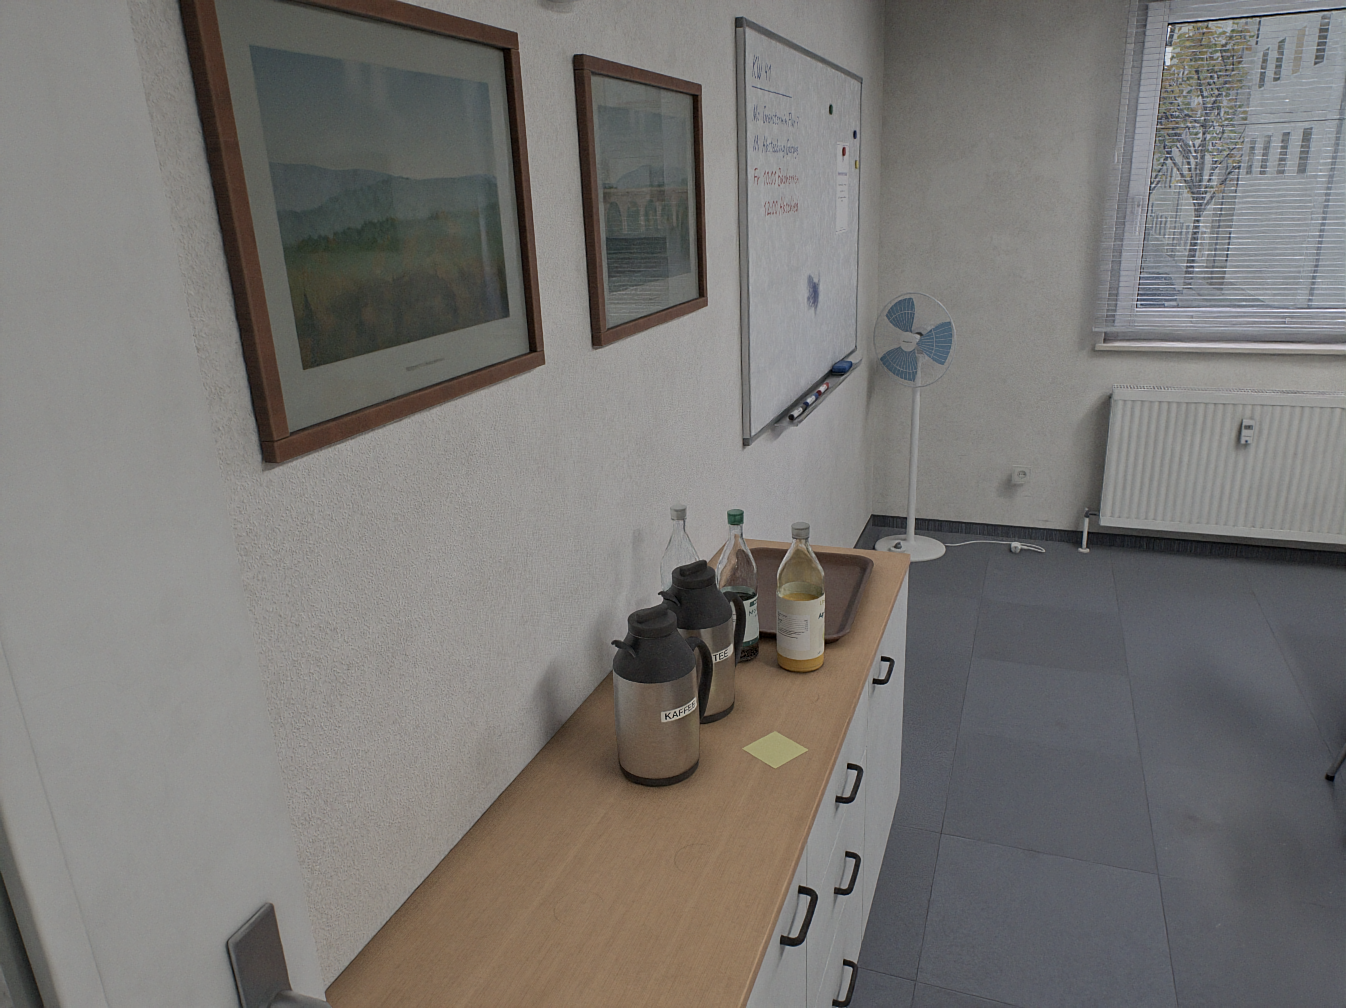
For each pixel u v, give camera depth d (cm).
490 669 135.1
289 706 98.0
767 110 236.5
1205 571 391.6
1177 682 307.6
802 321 288.2
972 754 273.6
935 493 443.2
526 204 130.7
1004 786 258.6
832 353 333.7
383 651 111.9
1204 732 279.7
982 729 285.8
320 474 99.6
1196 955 200.5
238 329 88.0
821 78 287.1
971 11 377.6
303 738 100.3
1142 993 191.7
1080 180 382.5
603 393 163.3
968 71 384.5
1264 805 246.7
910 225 410.5
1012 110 383.3
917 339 389.2
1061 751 273.3
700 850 126.3
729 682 156.4
